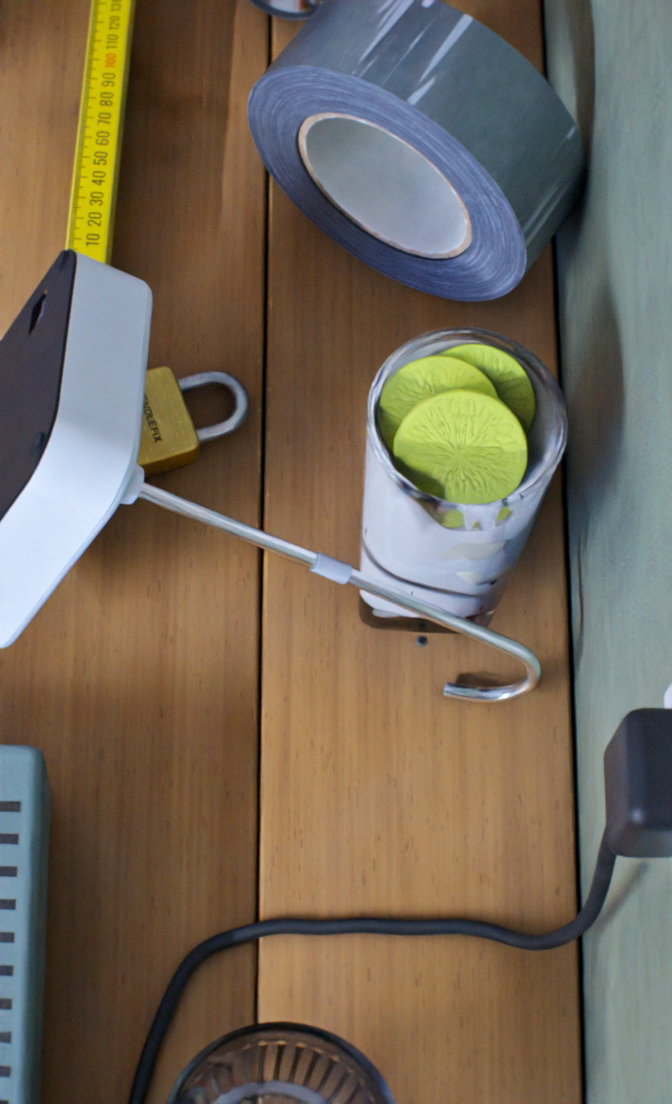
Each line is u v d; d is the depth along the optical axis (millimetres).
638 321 802
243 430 946
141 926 867
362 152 957
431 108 857
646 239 790
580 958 883
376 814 890
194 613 915
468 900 880
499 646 872
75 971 859
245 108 1004
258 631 915
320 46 880
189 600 917
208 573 922
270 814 887
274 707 903
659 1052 728
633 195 815
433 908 877
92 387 807
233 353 959
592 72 906
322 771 895
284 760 895
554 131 884
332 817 888
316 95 889
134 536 926
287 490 938
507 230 890
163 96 1004
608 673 844
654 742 634
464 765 900
